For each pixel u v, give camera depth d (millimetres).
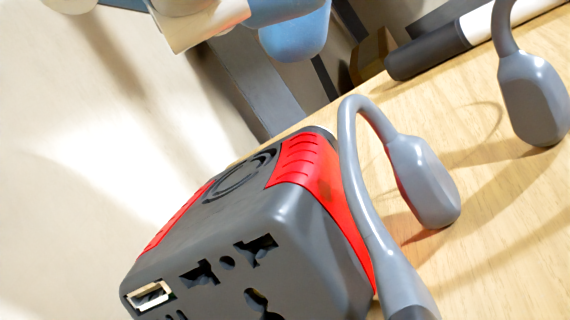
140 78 469
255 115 668
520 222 172
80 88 385
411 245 199
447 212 187
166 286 180
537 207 173
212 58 641
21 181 294
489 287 155
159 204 399
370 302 179
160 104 476
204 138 517
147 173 405
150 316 185
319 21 193
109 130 391
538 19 326
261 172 199
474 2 1305
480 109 264
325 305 169
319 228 171
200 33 133
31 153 311
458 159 234
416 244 197
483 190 201
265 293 172
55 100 354
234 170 224
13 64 335
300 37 193
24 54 349
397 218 222
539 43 292
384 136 188
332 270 168
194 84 560
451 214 187
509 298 147
